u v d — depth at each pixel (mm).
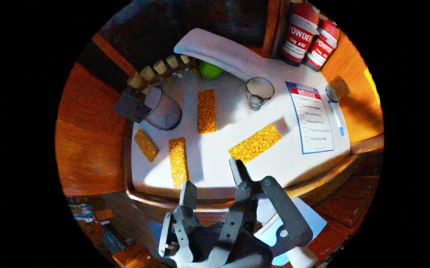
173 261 778
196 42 131
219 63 175
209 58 162
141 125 264
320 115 191
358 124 96
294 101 210
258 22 162
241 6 152
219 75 244
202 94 234
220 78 256
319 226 187
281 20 86
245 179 82
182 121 242
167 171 222
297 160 187
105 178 140
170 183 215
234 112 229
